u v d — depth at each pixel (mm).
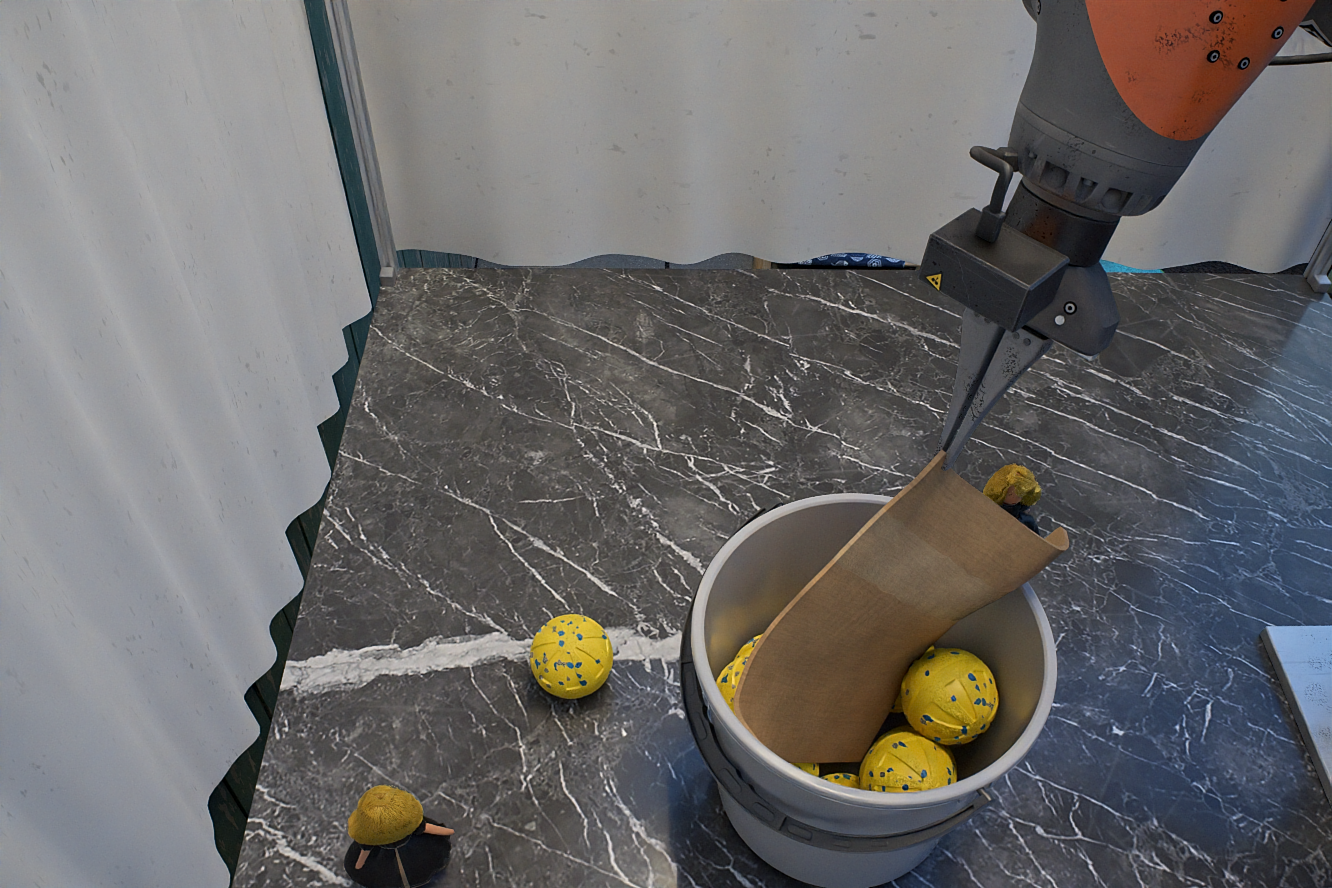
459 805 1015
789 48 1316
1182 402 1377
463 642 1132
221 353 1028
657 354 1422
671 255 1538
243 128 1039
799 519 950
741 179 1474
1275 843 997
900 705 976
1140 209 633
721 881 971
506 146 1398
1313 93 1363
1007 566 831
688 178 1445
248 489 1035
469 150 1415
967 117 1376
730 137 1425
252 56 1072
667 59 1325
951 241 621
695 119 1385
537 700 1088
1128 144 600
